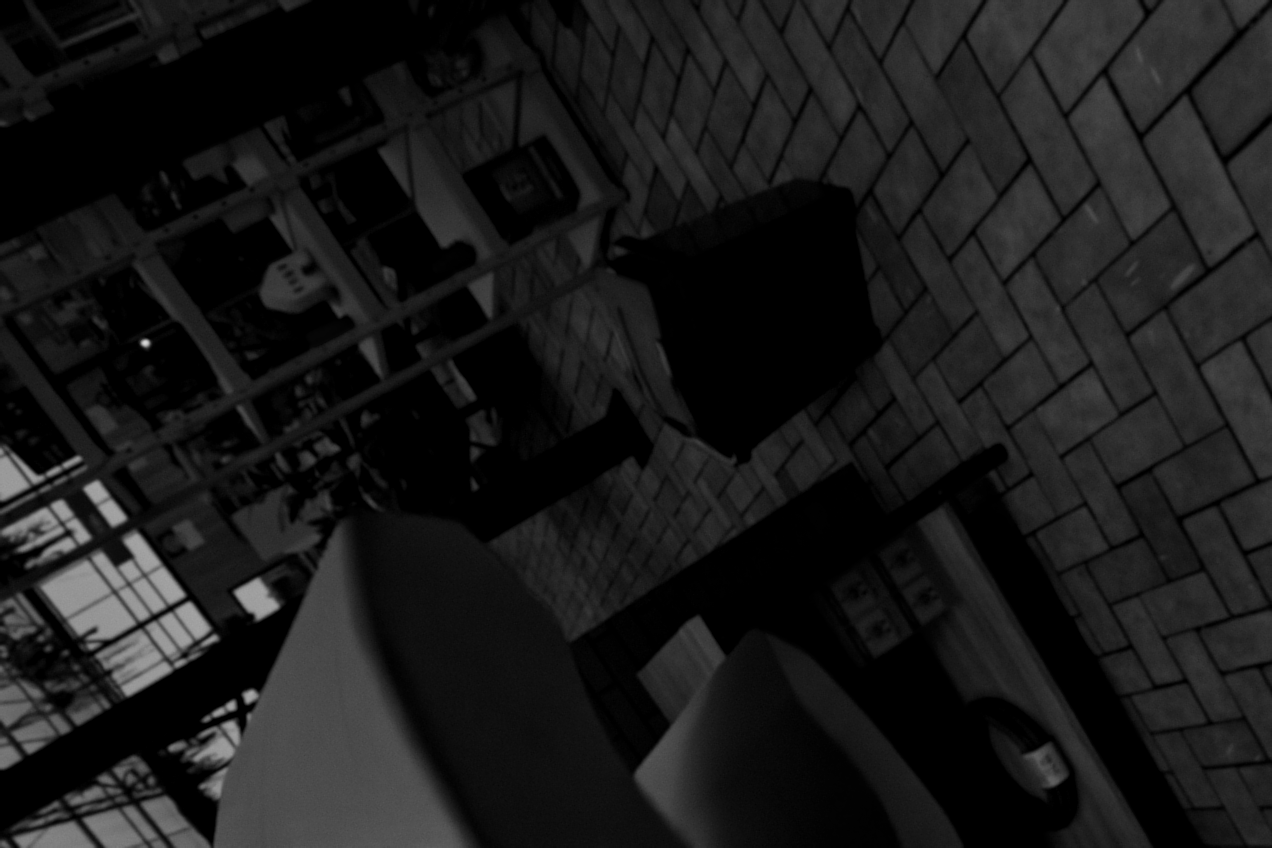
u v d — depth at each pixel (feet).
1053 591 7.790
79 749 11.030
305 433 9.730
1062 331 6.152
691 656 6.789
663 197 8.968
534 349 14.173
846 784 0.528
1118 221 5.389
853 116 6.513
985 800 9.481
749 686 0.595
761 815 0.569
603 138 9.193
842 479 9.029
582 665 8.363
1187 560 6.449
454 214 9.254
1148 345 5.701
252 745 0.502
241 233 13.613
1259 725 6.824
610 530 16.462
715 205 8.376
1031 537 7.613
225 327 14.421
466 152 11.947
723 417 7.086
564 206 9.706
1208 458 5.835
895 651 9.196
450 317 16.584
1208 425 5.695
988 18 5.285
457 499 16.534
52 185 7.008
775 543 8.849
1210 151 4.756
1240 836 7.737
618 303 6.862
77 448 8.134
